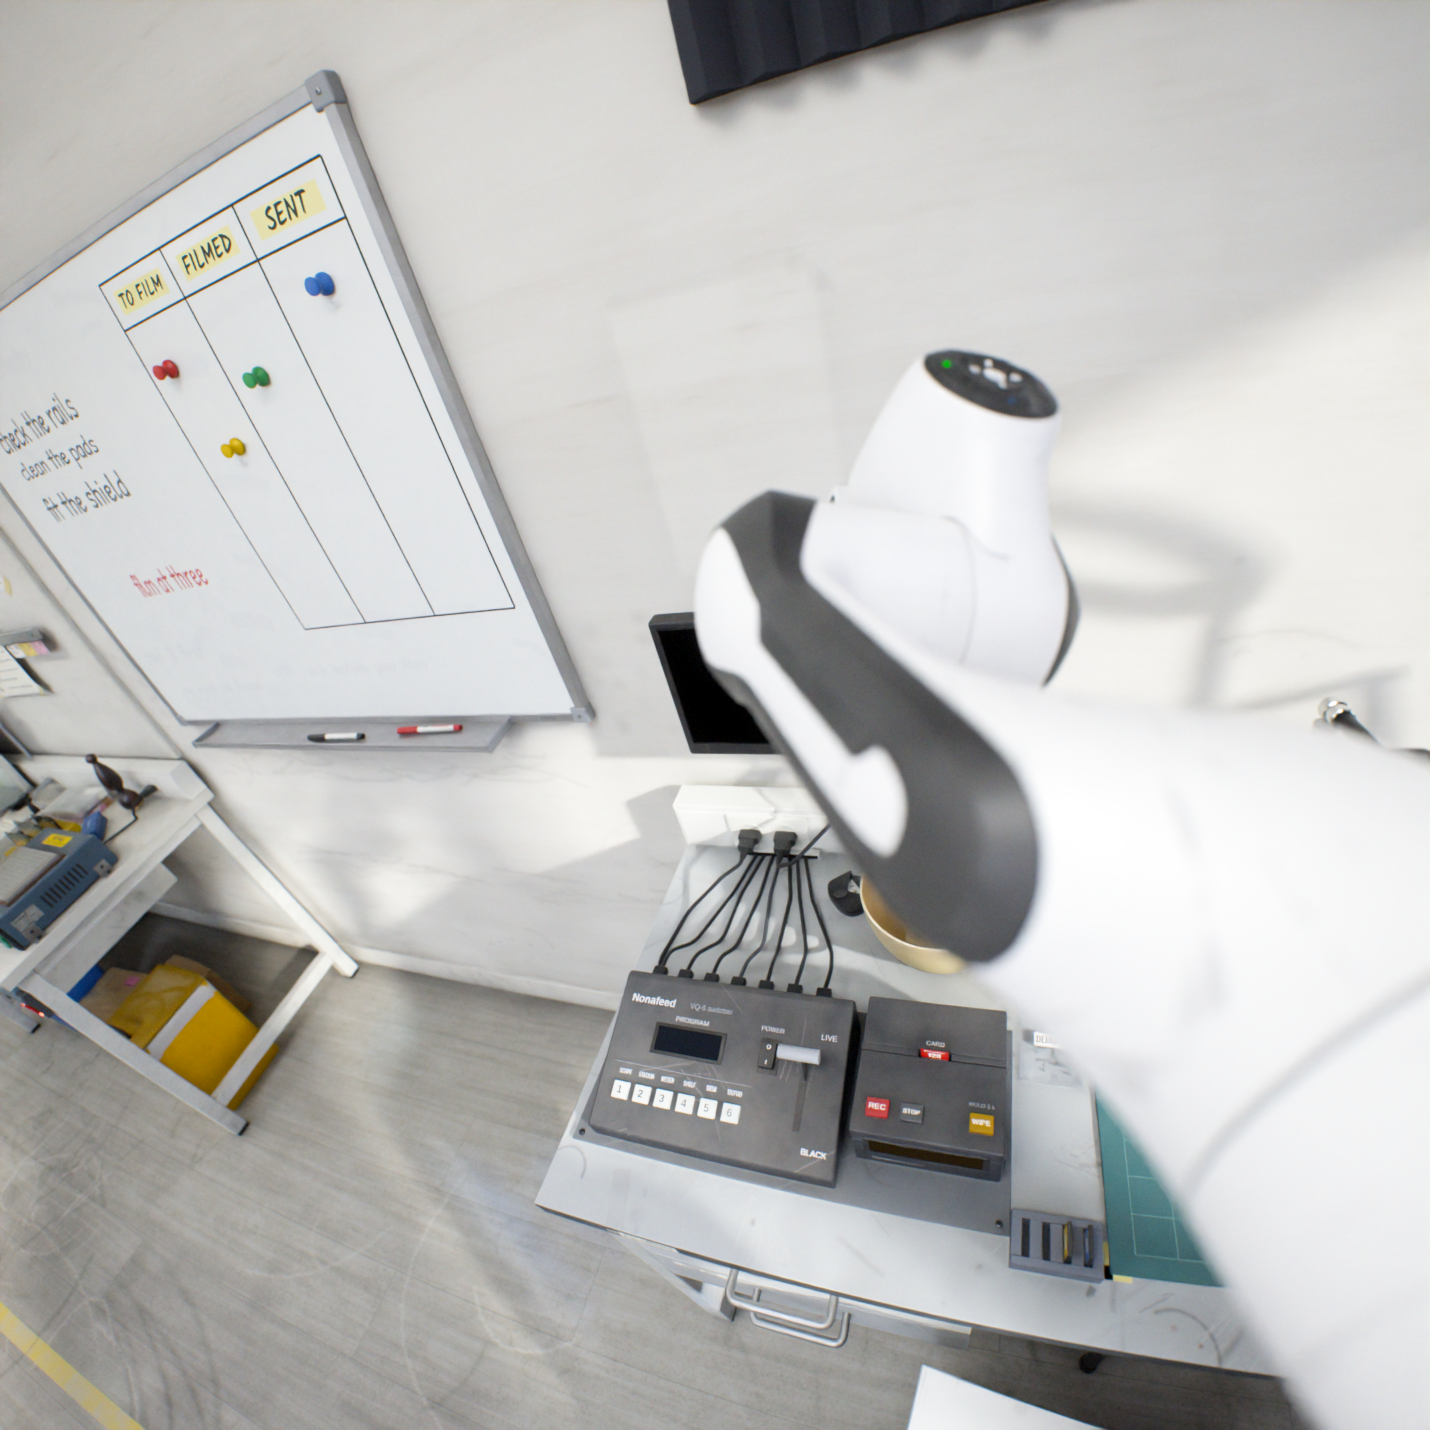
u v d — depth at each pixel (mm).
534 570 921
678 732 1044
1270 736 138
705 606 305
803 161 549
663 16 504
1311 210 465
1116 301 549
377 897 1774
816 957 887
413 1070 1747
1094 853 135
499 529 867
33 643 1422
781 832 1007
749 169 563
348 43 566
